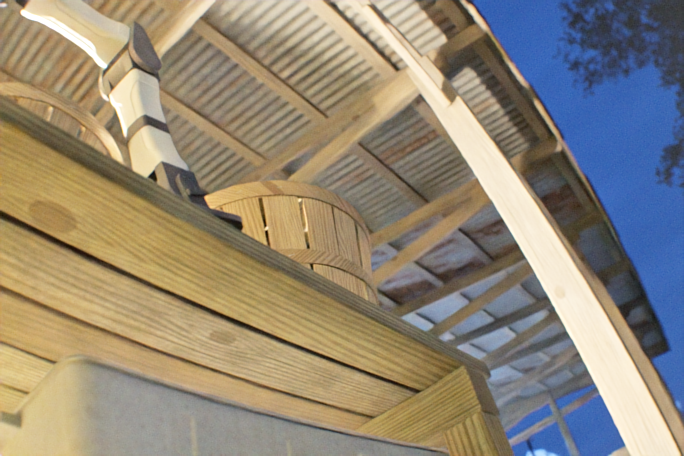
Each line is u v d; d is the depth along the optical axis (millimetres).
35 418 403
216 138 3675
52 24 715
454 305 6170
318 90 3485
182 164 709
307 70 3347
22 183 434
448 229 4251
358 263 968
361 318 719
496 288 5210
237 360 722
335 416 930
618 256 5590
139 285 571
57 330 589
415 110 3708
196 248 552
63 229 486
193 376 727
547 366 7052
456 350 912
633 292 6423
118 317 599
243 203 922
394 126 3819
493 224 4920
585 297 1692
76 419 363
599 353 1581
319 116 3616
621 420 1439
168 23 2731
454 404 883
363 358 800
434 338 863
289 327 694
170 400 440
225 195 930
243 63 3190
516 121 3864
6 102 396
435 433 882
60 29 727
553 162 4288
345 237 972
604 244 5450
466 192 4281
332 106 3628
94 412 372
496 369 7571
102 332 615
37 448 387
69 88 3186
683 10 6285
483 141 2256
